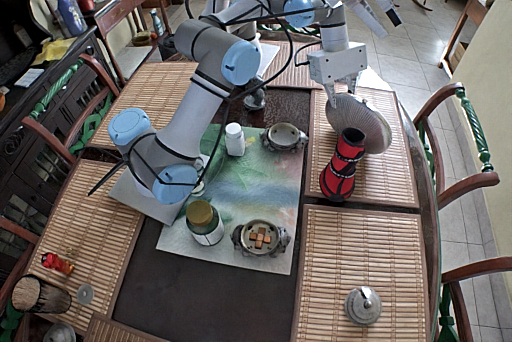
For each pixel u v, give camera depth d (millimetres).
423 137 915
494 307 1030
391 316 467
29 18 1140
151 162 458
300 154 708
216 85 427
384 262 534
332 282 521
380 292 498
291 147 697
